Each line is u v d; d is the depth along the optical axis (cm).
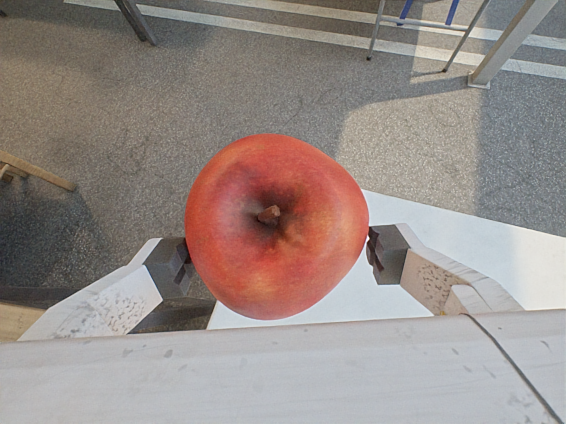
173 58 160.9
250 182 7.6
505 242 35.4
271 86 147.8
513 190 116.3
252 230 7.8
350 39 158.7
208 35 167.3
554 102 133.1
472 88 139.4
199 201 7.4
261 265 7.1
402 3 169.0
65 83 157.7
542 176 118.1
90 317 6.3
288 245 7.5
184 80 153.3
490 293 6.2
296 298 7.3
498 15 159.8
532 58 145.1
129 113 145.8
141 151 135.5
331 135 132.8
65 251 116.8
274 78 150.0
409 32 158.4
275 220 8.1
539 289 33.0
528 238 35.4
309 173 7.4
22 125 146.8
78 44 170.9
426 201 116.6
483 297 6.1
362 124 134.4
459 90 139.4
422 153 126.0
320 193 7.3
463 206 114.8
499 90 137.9
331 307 33.5
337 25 164.3
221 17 173.4
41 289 57.8
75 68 162.3
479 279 6.6
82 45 170.3
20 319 34.2
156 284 8.5
